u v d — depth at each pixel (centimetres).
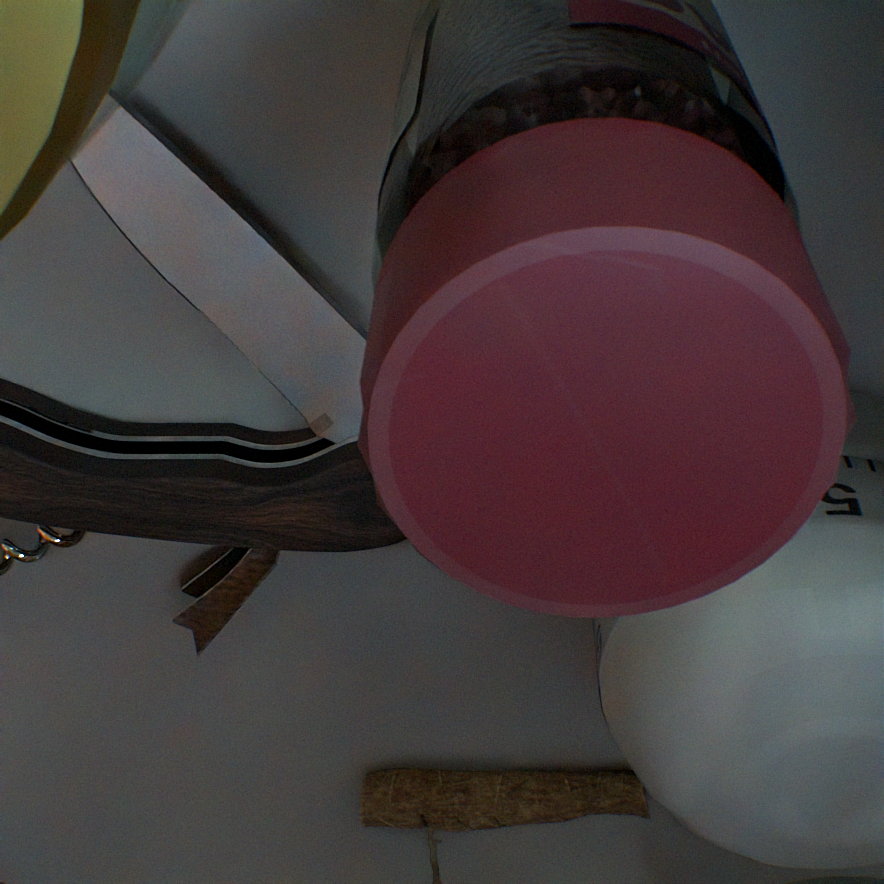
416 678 26.7
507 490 11.2
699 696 18.3
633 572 11.6
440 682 26.7
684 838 28.9
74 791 29.3
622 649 19.5
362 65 19.4
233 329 21.0
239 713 27.6
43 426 22.6
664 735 18.9
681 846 29.1
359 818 27.5
